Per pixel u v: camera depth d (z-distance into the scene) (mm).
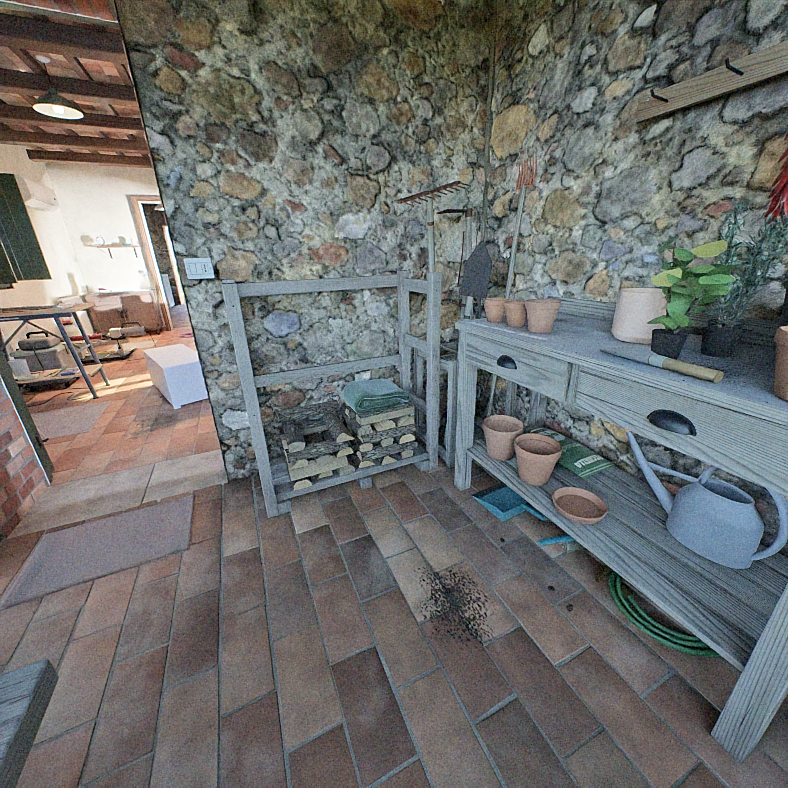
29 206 4117
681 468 1322
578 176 1483
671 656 1022
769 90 942
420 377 2134
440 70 1694
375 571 1328
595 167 1404
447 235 1973
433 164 1822
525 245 1811
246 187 1515
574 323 1396
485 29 1720
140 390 3299
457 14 1647
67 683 1002
